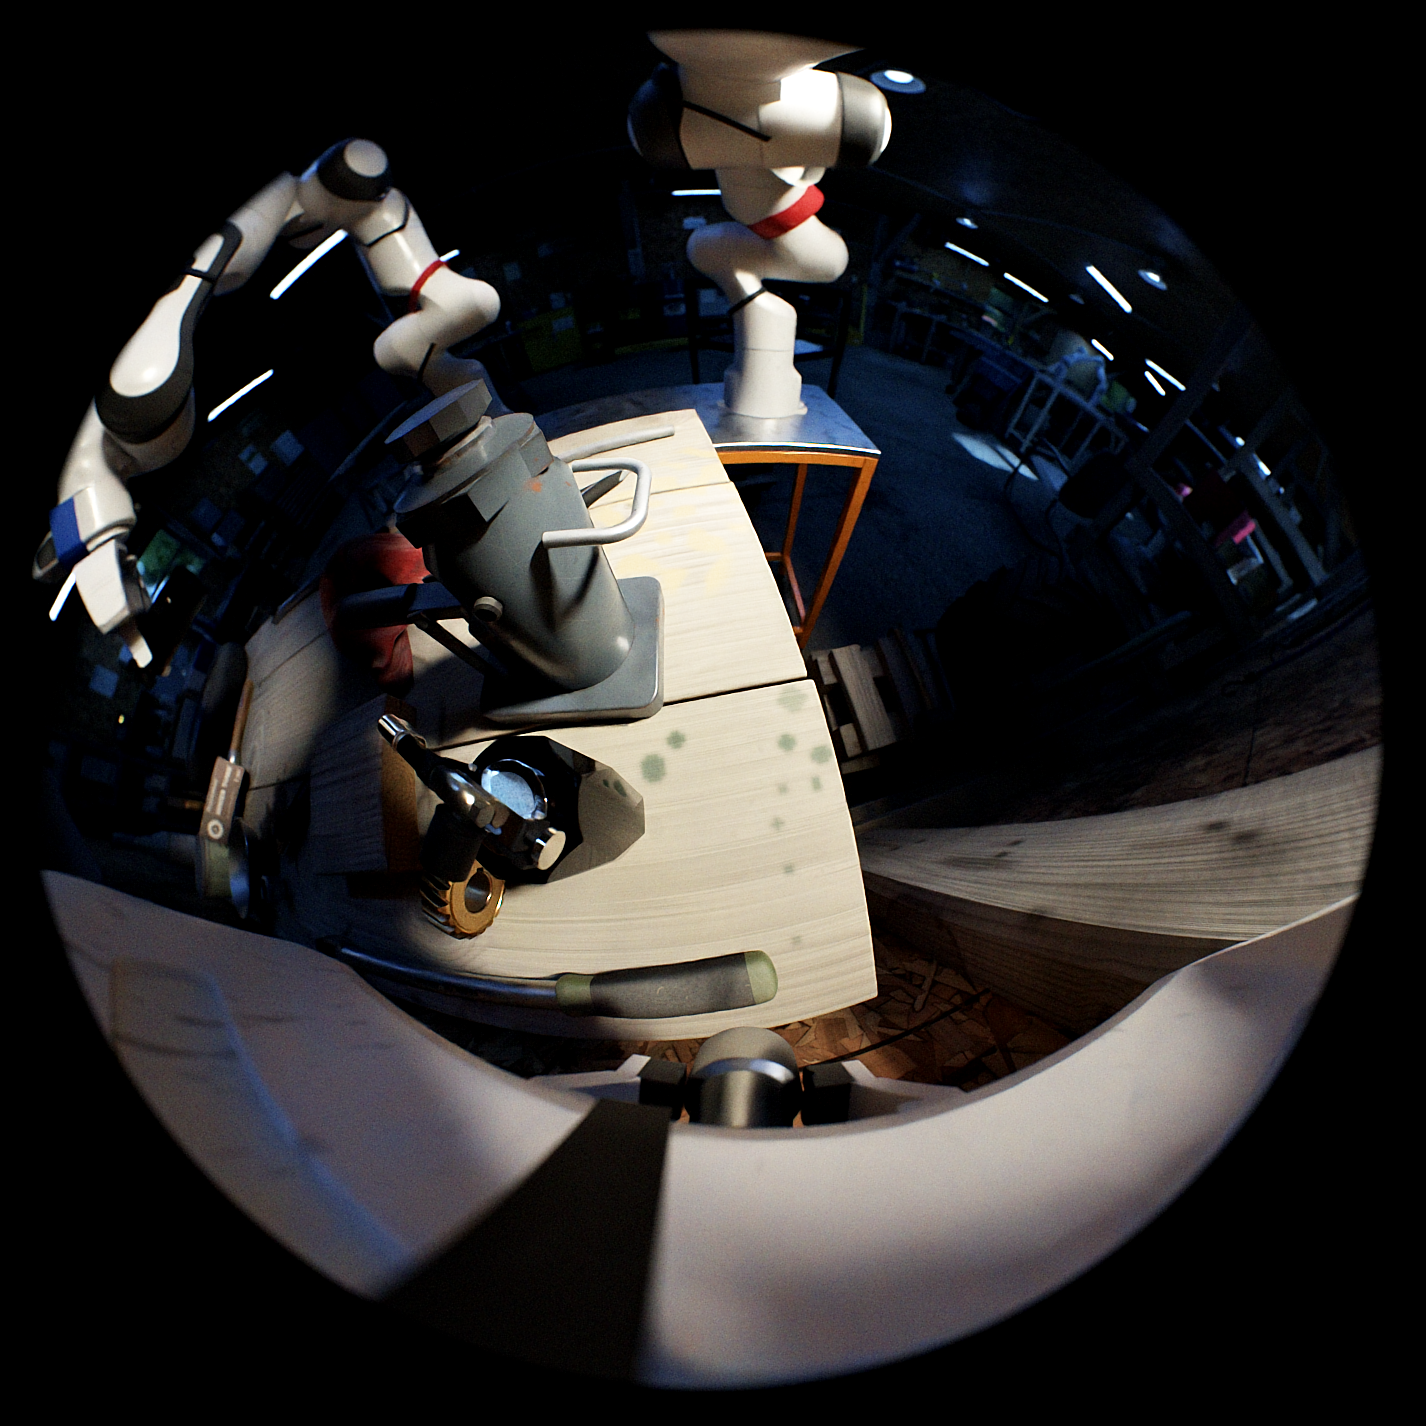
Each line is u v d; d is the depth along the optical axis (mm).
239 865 145
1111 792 282
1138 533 1623
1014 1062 54
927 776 1017
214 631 880
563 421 541
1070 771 575
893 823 698
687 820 192
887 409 1965
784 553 1165
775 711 211
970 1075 62
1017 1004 87
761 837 187
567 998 137
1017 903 125
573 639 153
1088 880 96
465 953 164
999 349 1285
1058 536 1438
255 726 252
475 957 164
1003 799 681
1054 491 1078
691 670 223
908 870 292
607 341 2822
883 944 248
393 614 137
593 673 188
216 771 142
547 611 129
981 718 867
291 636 304
